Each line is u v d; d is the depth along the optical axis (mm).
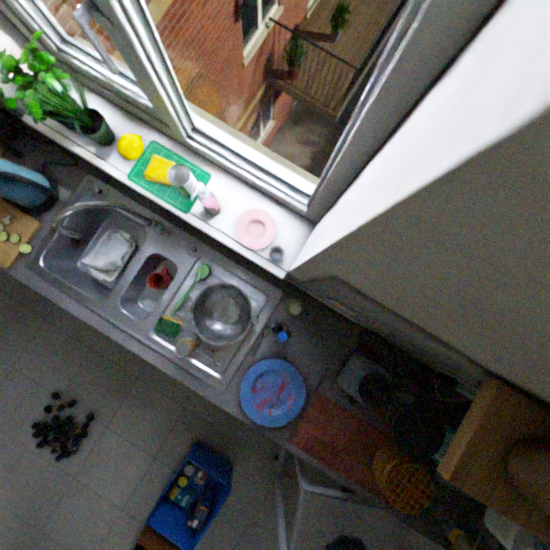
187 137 810
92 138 791
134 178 851
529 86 84
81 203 655
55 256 1056
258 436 1832
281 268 842
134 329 983
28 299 1885
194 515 1650
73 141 867
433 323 370
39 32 673
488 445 429
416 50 242
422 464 876
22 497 1785
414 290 280
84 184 1022
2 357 1852
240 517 1792
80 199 1018
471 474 425
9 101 690
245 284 1006
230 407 968
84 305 986
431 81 259
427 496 847
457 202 122
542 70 82
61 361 1855
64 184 1023
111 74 754
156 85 594
